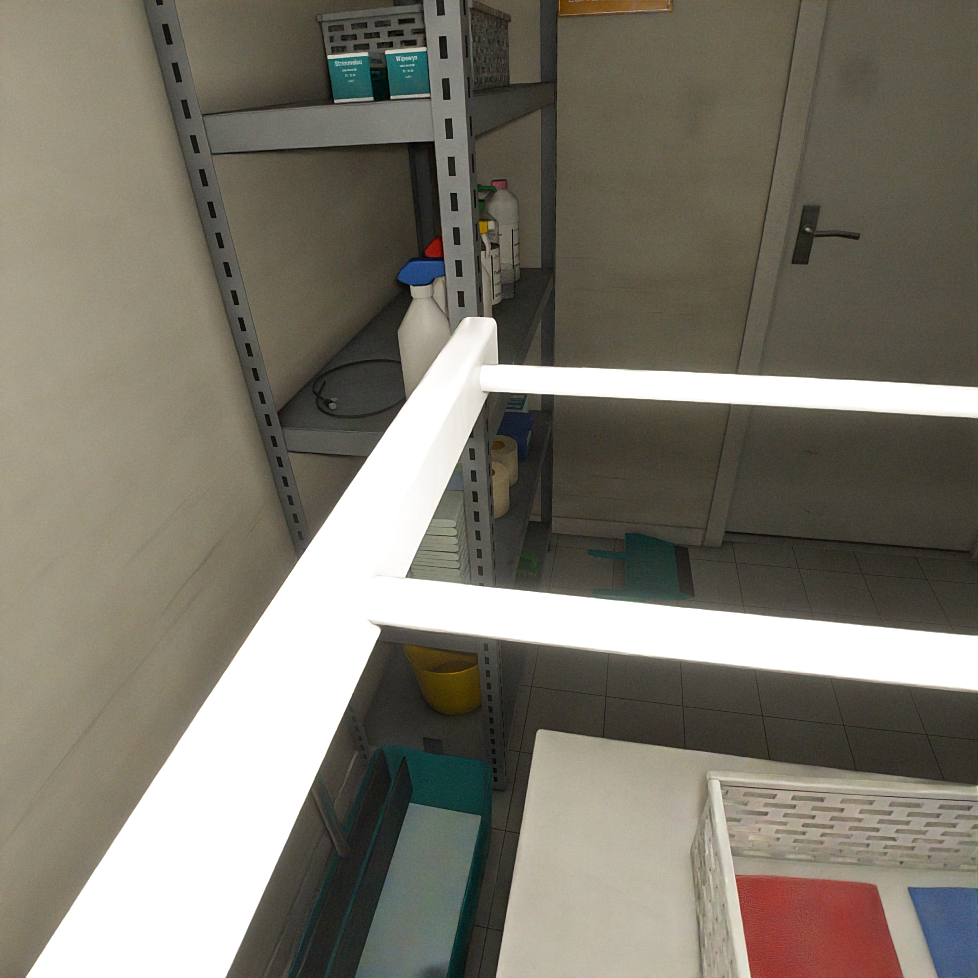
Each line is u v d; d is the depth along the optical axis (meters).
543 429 1.762
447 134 0.662
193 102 0.693
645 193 1.529
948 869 0.509
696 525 2.071
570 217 1.599
